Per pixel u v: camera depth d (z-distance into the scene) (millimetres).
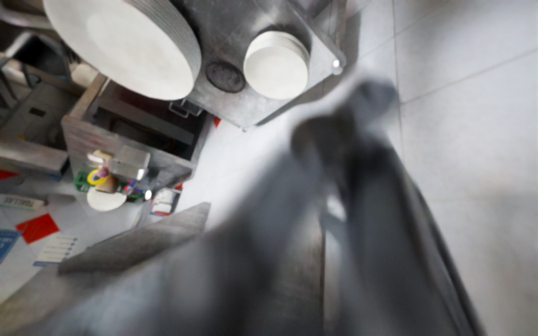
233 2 447
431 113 379
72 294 421
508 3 361
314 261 419
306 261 405
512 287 249
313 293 399
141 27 443
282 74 534
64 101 2349
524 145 282
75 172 1912
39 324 194
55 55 1406
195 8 471
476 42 372
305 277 395
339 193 87
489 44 356
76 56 1591
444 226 308
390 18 544
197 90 707
